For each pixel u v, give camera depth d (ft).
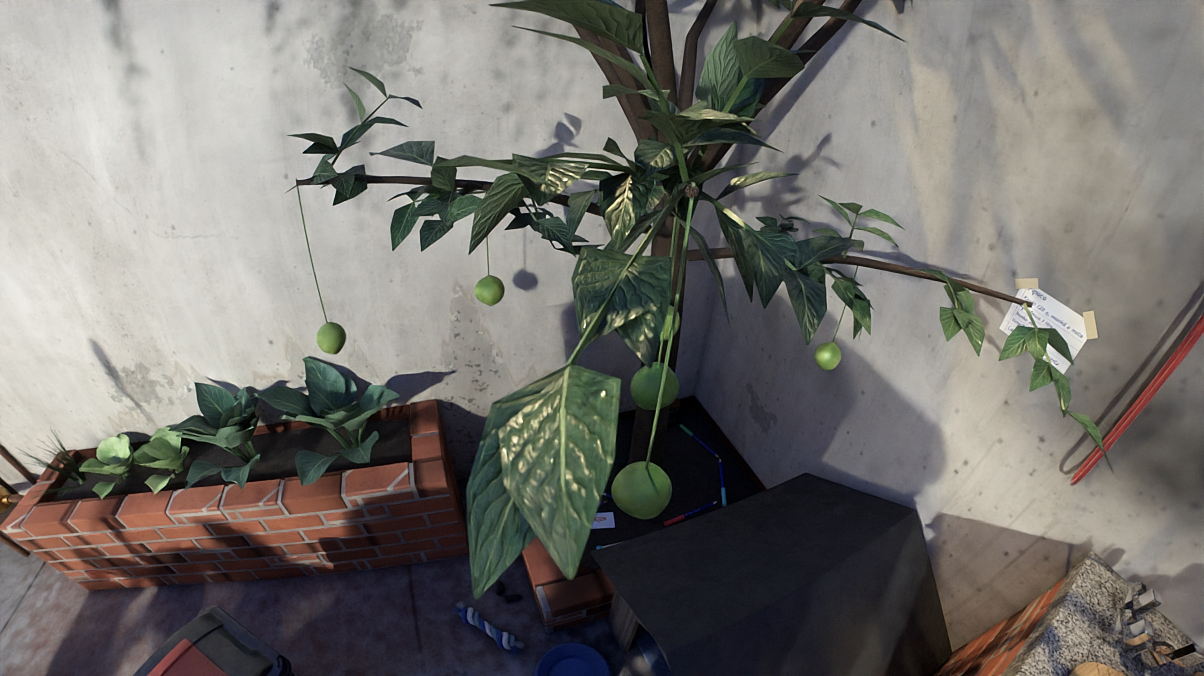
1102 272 1.284
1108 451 1.287
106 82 1.682
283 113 2.457
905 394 2.679
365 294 3.506
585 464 0.351
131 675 2.117
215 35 1.918
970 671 1.438
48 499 2.277
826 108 2.899
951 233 2.150
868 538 2.305
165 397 3.068
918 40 1.958
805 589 2.042
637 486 1.083
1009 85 1.522
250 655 1.773
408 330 3.848
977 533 2.050
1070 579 1.264
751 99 0.873
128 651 2.272
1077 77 1.178
